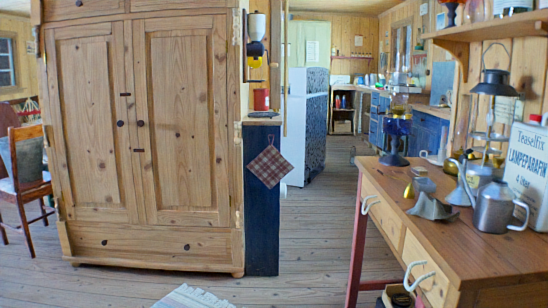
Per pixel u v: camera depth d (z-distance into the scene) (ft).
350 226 8.010
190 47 4.951
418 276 2.448
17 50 15.371
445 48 3.857
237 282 5.831
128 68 5.030
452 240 2.160
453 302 1.874
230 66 5.012
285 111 7.131
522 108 2.914
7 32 14.445
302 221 8.322
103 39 4.941
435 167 3.944
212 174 5.502
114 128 5.324
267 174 5.475
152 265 5.816
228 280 5.885
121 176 5.542
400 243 2.879
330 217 8.535
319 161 11.919
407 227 2.562
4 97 14.757
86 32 4.877
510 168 2.549
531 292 1.869
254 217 5.732
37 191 6.227
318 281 5.854
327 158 14.318
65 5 4.739
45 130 5.257
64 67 5.033
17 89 15.401
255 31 5.191
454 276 1.784
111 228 5.773
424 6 12.783
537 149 2.188
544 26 2.004
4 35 14.314
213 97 5.175
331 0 15.864
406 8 14.877
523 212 2.337
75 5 4.742
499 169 2.875
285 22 6.585
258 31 5.198
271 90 6.855
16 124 10.274
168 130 5.295
